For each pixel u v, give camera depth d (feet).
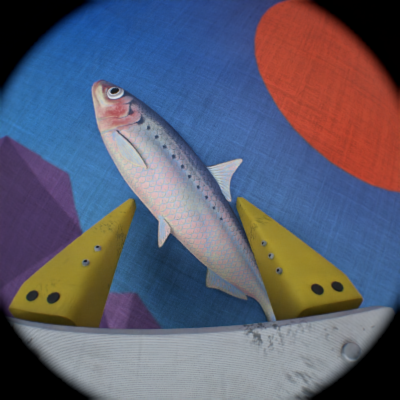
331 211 0.503
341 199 0.510
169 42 0.600
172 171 0.408
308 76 0.584
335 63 0.601
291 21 0.635
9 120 0.543
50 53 0.596
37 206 0.494
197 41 0.602
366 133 0.551
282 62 0.592
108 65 0.581
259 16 0.634
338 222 0.498
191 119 0.546
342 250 0.485
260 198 0.507
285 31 0.622
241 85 0.571
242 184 0.513
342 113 0.561
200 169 0.440
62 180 0.508
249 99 0.562
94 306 0.238
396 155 0.540
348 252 0.484
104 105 0.422
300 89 0.573
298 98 0.567
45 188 0.503
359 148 0.540
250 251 0.437
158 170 0.401
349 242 0.489
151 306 0.454
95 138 0.532
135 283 0.464
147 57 0.587
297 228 0.494
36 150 0.524
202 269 0.472
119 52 0.591
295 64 0.592
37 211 0.491
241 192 0.509
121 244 0.359
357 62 0.608
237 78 0.575
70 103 0.553
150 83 0.567
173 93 0.561
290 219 0.498
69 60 0.586
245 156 0.528
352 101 0.572
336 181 0.519
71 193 0.502
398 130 0.559
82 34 0.611
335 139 0.543
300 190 0.513
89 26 0.619
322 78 0.585
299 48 0.607
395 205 0.510
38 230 0.482
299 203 0.506
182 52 0.592
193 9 0.635
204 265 0.474
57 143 0.528
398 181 0.524
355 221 0.499
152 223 0.491
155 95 0.559
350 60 0.608
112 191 0.505
